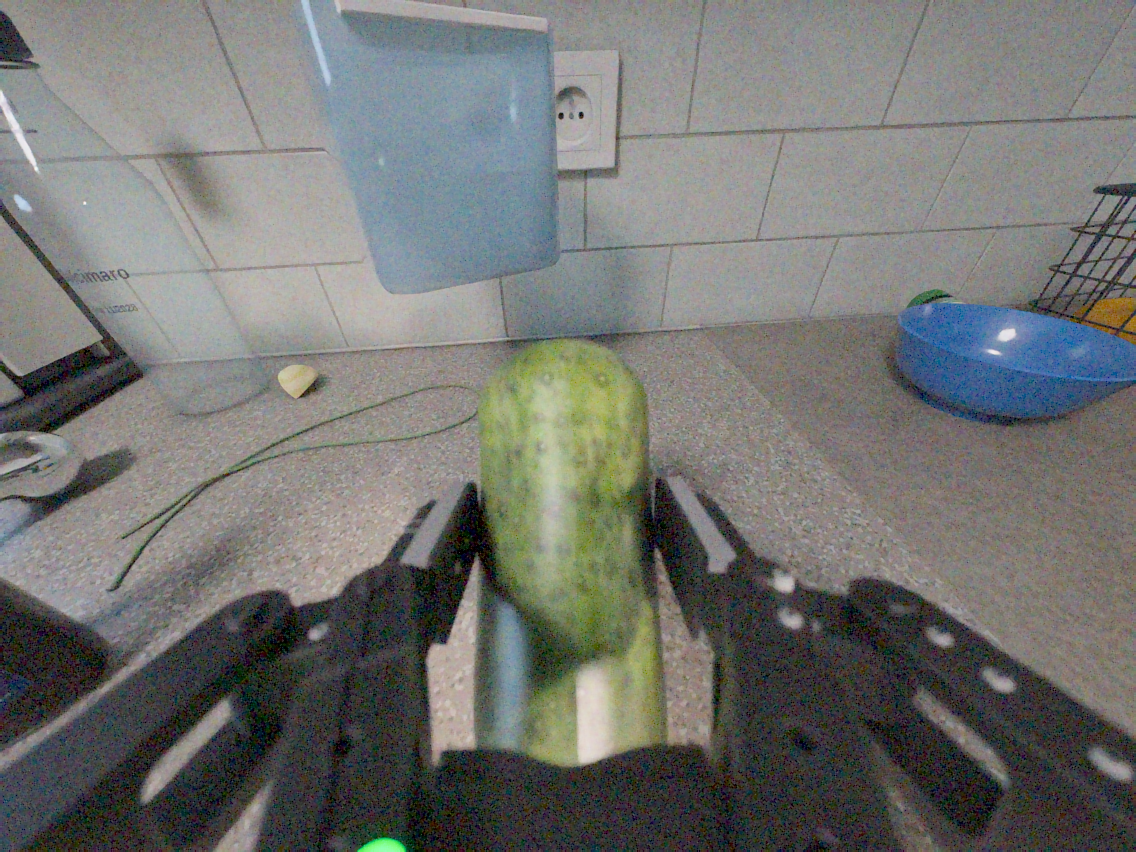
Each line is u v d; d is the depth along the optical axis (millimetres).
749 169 384
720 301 467
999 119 376
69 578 221
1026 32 338
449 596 82
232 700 58
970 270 471
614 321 471
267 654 57
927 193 412
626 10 308
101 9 284
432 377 402
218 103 321
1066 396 255
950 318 356
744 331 472
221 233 378
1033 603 192
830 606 65
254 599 61
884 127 373
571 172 372
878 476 266
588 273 433
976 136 383
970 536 224
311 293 421
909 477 264
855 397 346
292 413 355
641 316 471
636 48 322
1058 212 437
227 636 56
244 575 219
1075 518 232
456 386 386
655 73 333
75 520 257
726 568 67
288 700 60
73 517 259
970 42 339
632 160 371
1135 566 206
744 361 409
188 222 370
